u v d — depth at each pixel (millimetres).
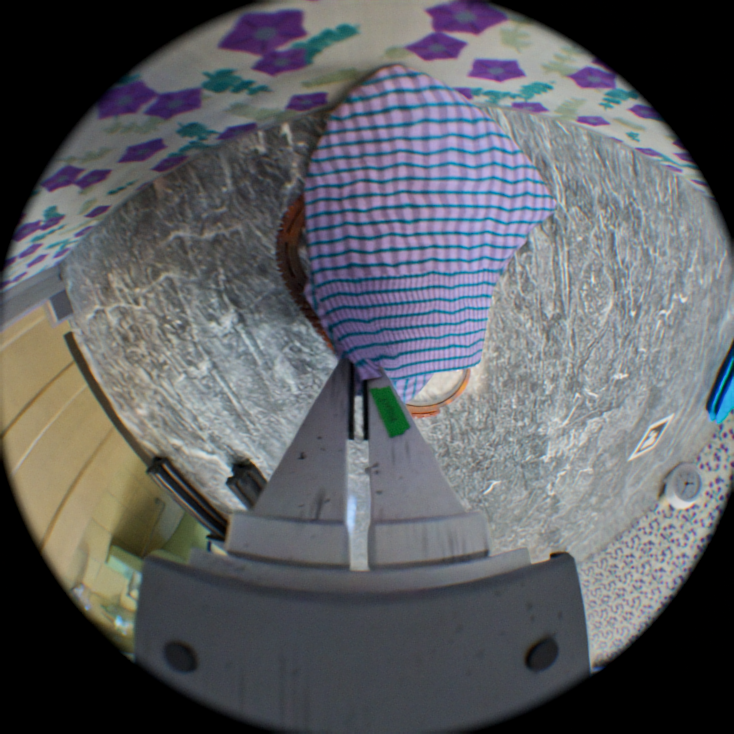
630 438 169
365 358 90
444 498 58
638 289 95
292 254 93
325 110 63
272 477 60
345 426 75
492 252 84
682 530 242
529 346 117
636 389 134
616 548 490
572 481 197
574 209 79
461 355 106
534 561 400
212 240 90
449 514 55
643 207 69
